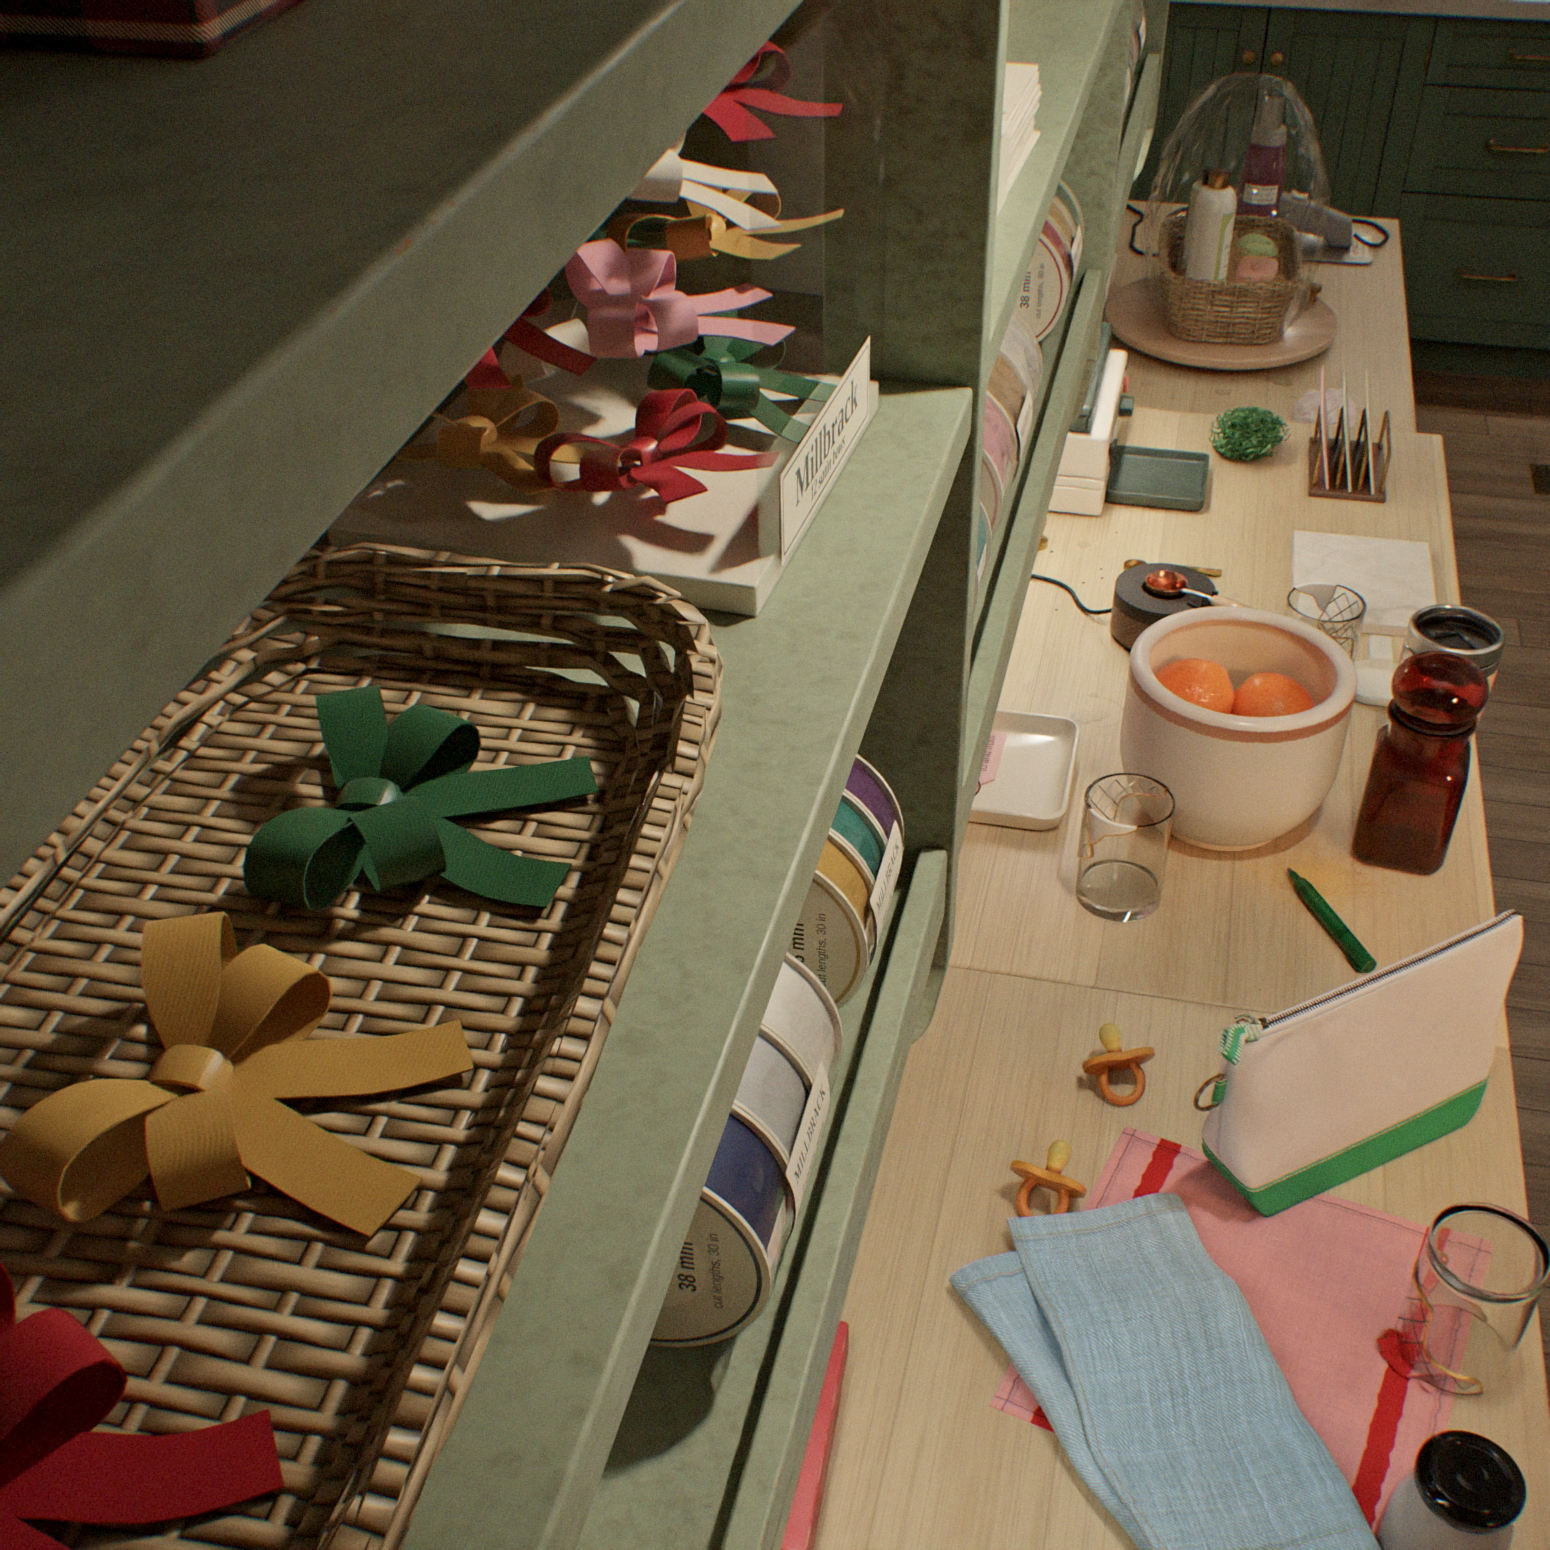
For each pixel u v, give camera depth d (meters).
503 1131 0.383
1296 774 1.496
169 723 0.519
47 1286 0.373
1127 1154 1.311
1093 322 1.475
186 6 0.252
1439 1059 1.275
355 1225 0.382
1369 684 1.790
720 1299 0.657
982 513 1.047
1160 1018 1.424
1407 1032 1.242
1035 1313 1.184
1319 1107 1.232
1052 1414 1.120
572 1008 0.398
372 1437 0.318
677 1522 0.630
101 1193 0.388
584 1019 0.394
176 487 0.162
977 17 0.645
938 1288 1.219
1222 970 1.467
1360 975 1.462
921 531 0.642
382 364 0.199
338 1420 0.348
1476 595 3.686
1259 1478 1.084
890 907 0.890
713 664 0.511
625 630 0.541
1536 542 3.859
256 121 0.236
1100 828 1.462
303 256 0.198
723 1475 0.644
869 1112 0.752
